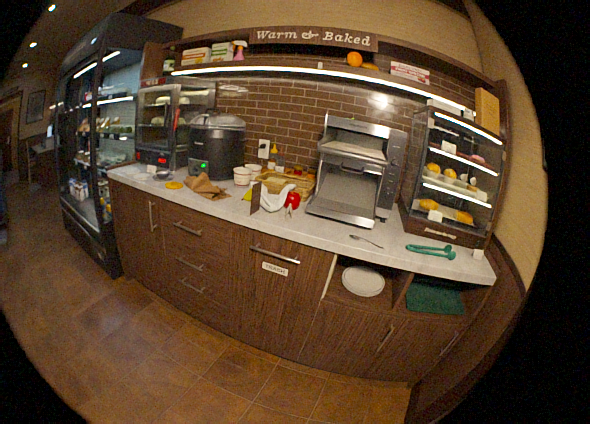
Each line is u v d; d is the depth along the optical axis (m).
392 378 0.835
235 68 1.217
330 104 1.271
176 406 0.739
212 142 1.180
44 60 2.323
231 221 0.947
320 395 0.906
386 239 0.824
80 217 1.549
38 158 2.711
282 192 1.004
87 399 0.470
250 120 1.507
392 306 0.789
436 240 0.827
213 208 0.969
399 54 0.935
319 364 1.004
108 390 0.649
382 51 0.990
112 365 0.846
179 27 1.490
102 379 0.705
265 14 1.262
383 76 0.902
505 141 0.534
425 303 0.782
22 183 2.963
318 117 1.322
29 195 2.555
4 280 0.761
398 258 0.698
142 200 1.217
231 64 1.205
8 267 0.964
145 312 1.362
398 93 1.078
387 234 0.866
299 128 1.389
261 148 1.520
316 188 1.051
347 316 0.863
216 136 1.173
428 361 0.720
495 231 0.656
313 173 1.386
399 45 0.811
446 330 0.660
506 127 0.525
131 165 1.454
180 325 1.334
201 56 1.337
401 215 1.034
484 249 0.692
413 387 0.770
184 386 0.890
